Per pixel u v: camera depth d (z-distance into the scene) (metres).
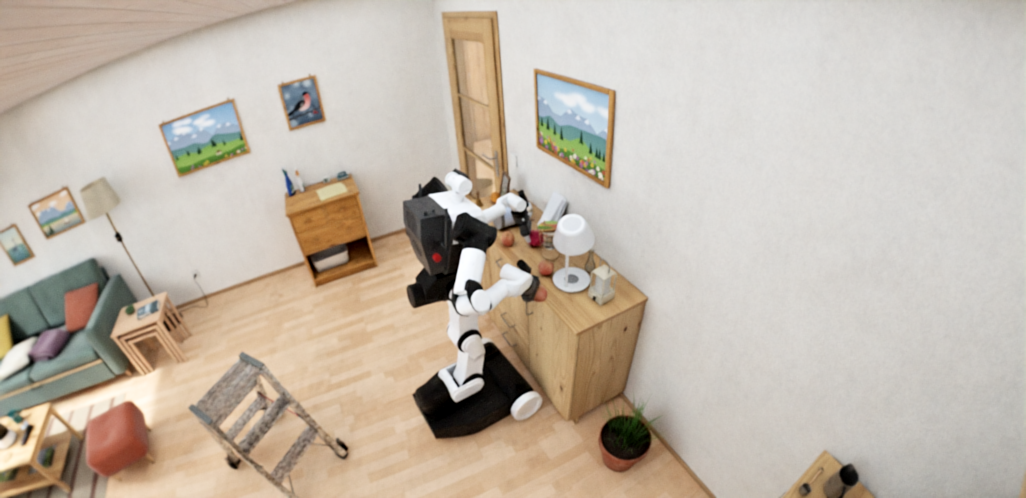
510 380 2.385
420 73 3.475
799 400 1.192
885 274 0.821
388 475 2.098
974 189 0.544
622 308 1.857
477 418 2.207
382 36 3.155
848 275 0.936
